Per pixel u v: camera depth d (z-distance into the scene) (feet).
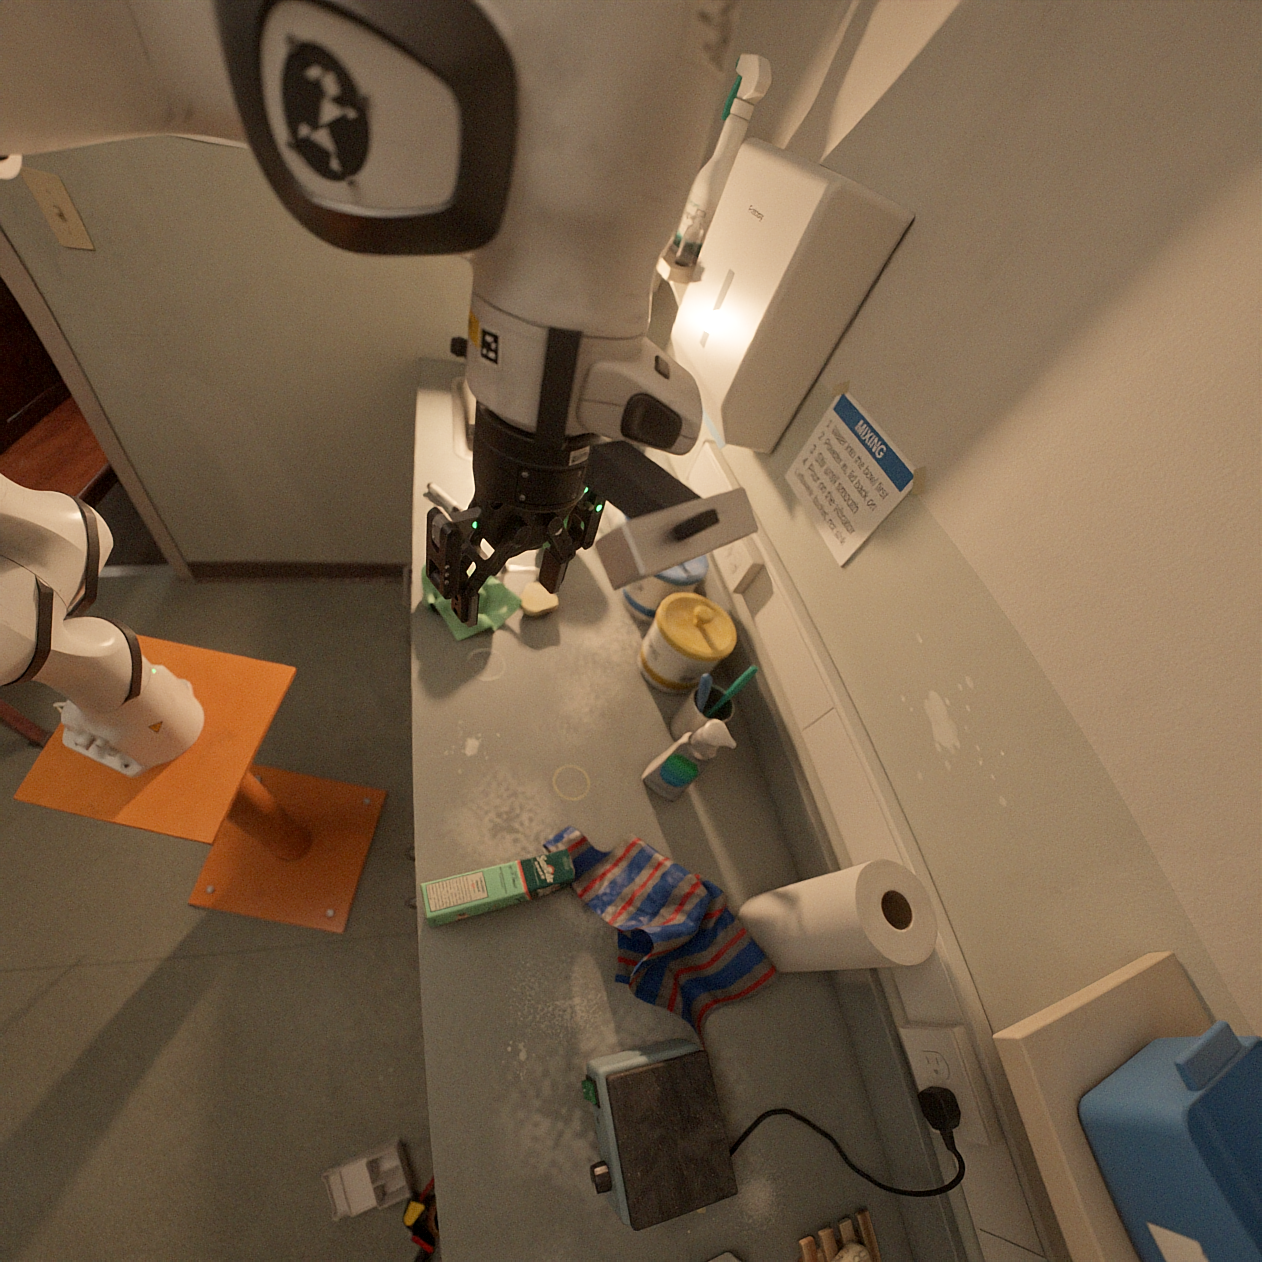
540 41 0.360
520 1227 1.446
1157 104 0.898
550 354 0.619
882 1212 1.691
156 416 3.803
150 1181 3.049
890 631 1.824
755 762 2.600
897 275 1.572
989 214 1.227
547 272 0.547
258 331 3.433
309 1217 3.222
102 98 0.533
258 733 2.443
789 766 2.360
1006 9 1.128
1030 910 1.358
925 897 1.557
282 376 3.803
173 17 0.512
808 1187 1.687
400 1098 3.767
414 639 2.442
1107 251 0.991
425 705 2.280
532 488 0.848
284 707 5.118
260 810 3.349
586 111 0.397
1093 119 0.985
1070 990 1.238
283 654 5.413
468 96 0.376
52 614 1.401
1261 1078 0.718
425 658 2.404
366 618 5.925
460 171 0.430
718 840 2.319
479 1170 1.500
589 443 0.811
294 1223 3.178
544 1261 1.412
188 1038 3.563
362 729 5.226
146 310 3.064
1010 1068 0.806
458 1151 1.513
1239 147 0.811
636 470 0.717
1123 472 1.048
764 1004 1.996
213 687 2.495
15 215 2.424
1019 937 1.389
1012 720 1.401
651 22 0.345
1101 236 0.996
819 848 2.180
